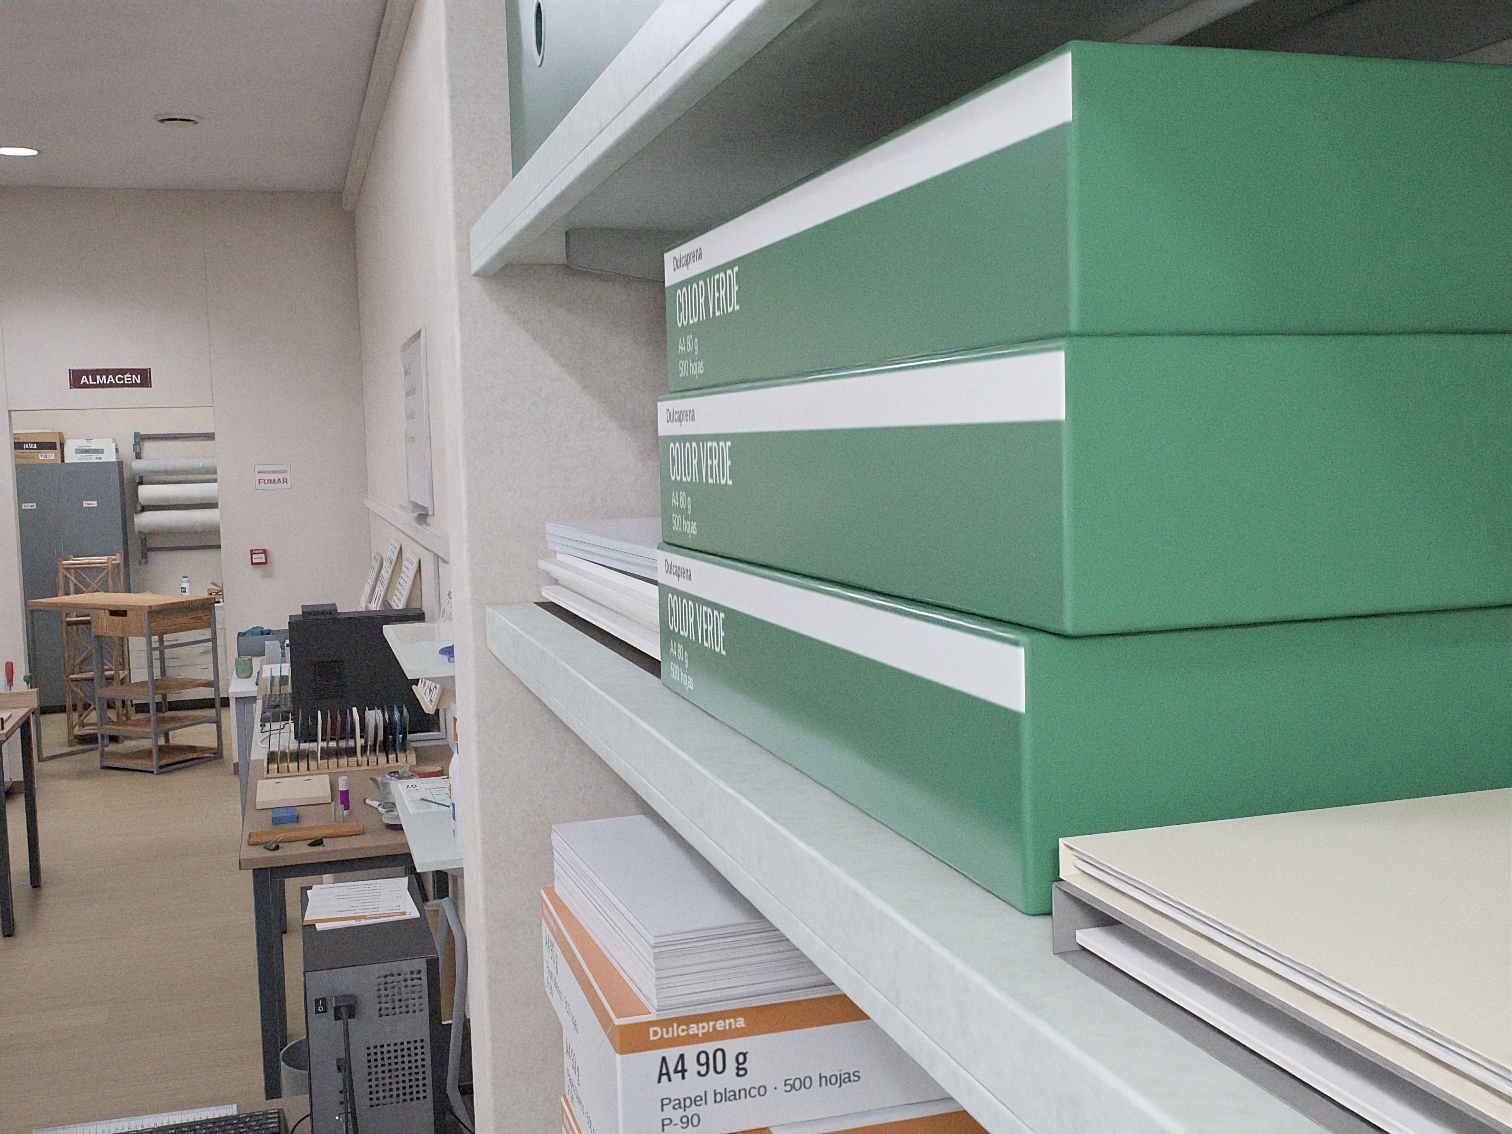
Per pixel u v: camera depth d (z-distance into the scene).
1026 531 0.286
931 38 0.400
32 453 11.075
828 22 0.382
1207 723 0.294
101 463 11.157
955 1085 0.268
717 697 0.492
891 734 0.347
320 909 2.360
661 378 0.911
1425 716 0.308
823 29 0.388
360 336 8.915
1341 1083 0.201
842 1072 0.704
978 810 0.304
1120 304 0.281
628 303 0.902
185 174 8.150
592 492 0.903
